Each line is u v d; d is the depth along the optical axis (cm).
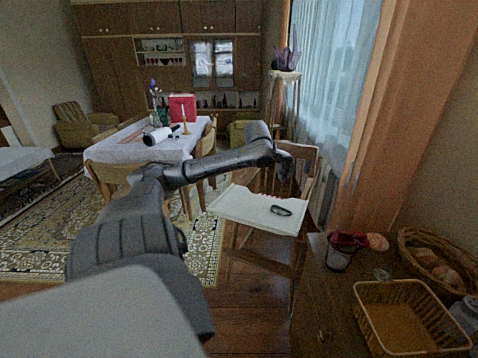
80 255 18.7
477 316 37.3
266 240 178.7
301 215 85.8
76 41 391.8
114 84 394.9
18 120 295.5
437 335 42.0
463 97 60.1
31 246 168.4
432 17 50.9
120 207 26.4
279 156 59.0
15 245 168.8
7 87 273.6
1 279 140.8
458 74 46.3
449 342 37.3
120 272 12.9
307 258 72.2
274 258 161.9
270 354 106.5
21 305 10.8
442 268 51.8
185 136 189.5
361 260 59.6
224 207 92.8
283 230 78.0
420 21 52.5
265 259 118.5
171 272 17.2
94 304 11.0
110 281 12.3
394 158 70.0
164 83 394.9
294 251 107.5
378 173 74.9
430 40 53.0
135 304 11.1
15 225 190.7
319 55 218.1
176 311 11.2
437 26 51.2
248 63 377.9
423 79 57.2
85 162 134.4
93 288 11.8
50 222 195.4
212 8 335.9
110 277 12.5
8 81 275.9
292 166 76.9
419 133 57.0
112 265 16.4
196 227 191.9
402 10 61.6
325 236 68.3
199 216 205.8
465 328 38.9
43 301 11.1
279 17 388.6
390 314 45.8
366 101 82.9
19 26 286.9
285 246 172.7
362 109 85.0
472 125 57.6
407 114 62.9
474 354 37.4
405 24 58.4
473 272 50.7
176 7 334.8
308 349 69.0
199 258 161.0
